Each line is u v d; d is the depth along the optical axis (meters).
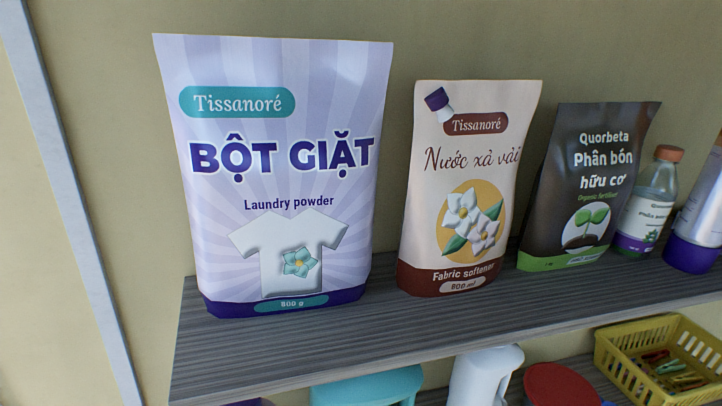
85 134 0.425
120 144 0.439
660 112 0.646
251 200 0.387
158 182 0.470
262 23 0.424
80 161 0.436
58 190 0.430
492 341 0.465
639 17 0.553
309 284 0.451
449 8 0.473
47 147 0.408
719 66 0.637
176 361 0.407
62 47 0.385
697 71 0.628
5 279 0.471
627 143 0.528
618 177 0.529
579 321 0.498
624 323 0.915
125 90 0.417
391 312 0.489
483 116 0.454
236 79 0.363
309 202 0.404
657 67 0.602
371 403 0.531
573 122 0.495
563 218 0.535
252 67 0.361
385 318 0.479
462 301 0.515
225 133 0.367
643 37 0.570
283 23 0.430
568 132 0.497
